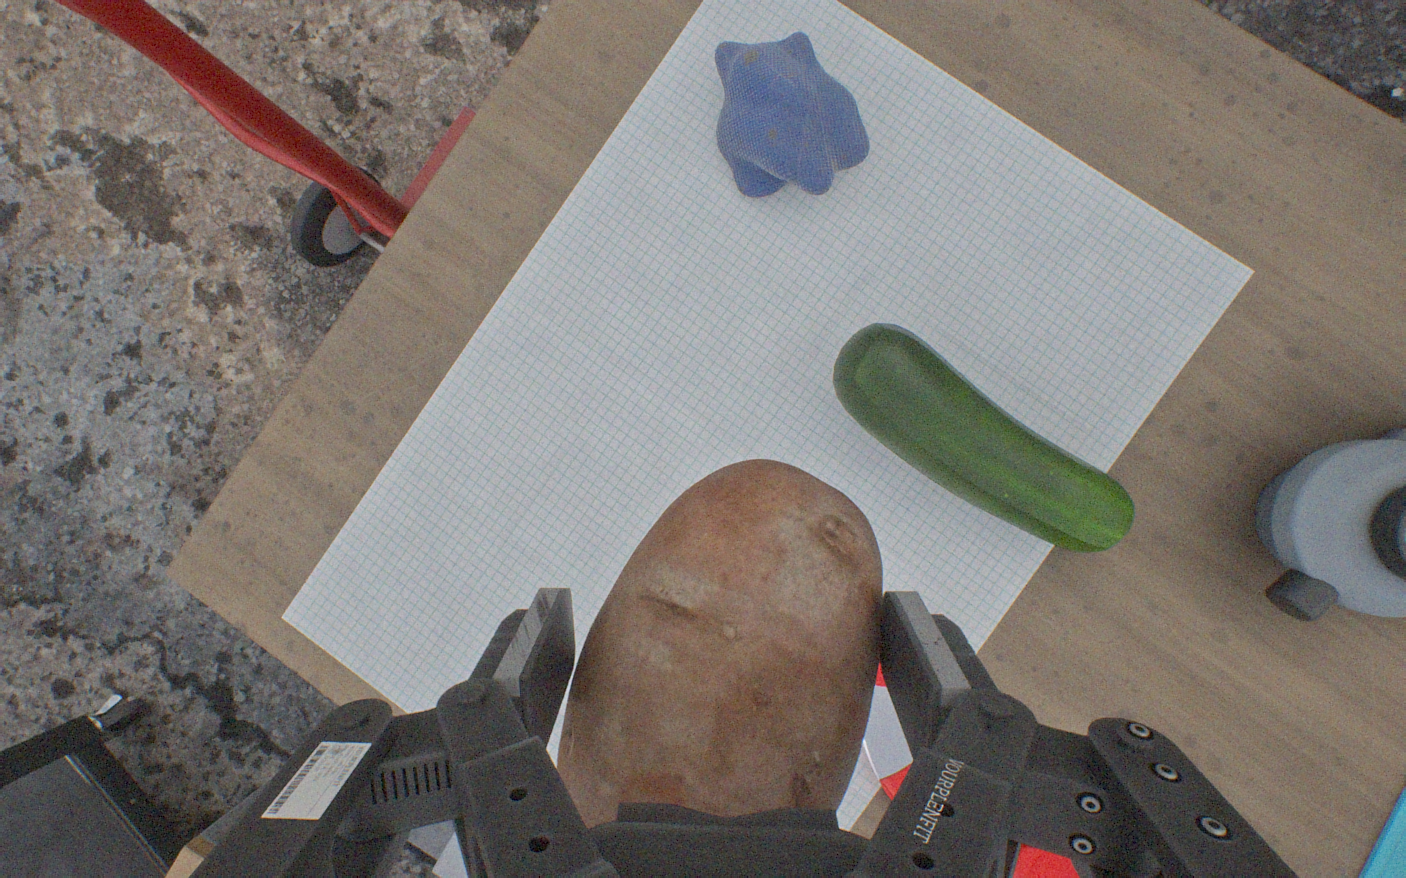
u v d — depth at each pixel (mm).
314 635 346
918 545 329
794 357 333
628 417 337
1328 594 281
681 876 84
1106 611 324
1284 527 289
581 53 341
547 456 340
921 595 328
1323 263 320
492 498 341
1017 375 327
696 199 337
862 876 76
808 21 335
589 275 339
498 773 93
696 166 337
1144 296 324
